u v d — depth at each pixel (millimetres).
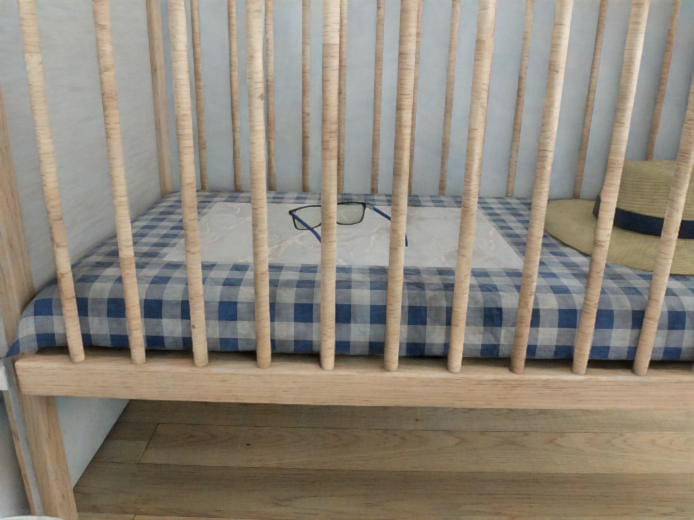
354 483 961
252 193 578
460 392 648
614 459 1029
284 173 1235
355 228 908
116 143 562
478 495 938
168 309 659
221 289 670
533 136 1203
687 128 553
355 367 652
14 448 758
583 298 669
